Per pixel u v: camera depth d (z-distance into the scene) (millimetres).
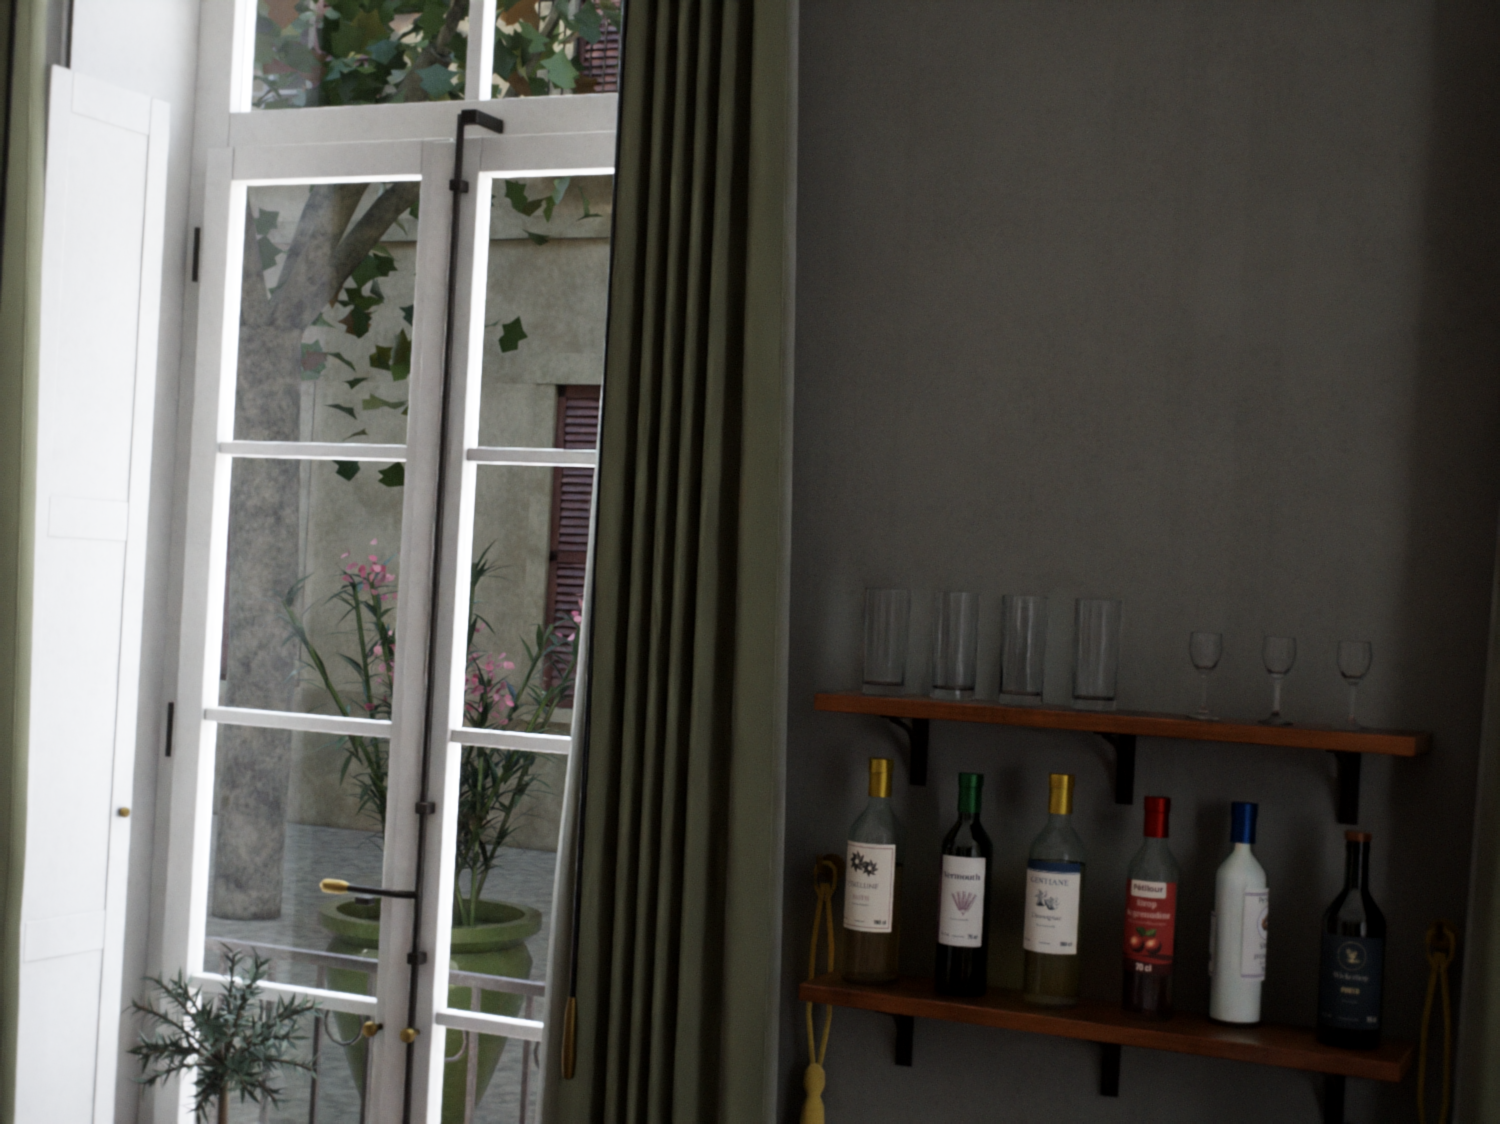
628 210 3126
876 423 3146
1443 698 2814
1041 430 3045
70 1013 3798
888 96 3155
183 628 3994
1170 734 2785
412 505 3801
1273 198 2924
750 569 3032
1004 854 3047
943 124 3119
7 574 3617
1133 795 2975
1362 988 2728
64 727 3755
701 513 3060
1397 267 2855
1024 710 2865
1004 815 3049
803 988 2980
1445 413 2825
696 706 3063
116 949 3889
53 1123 3773
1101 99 3025
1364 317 2871
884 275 3148
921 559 3111
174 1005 3974
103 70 3850
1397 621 2841
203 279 4001
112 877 3872
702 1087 3094
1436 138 2841
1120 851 2980
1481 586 2800
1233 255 2944
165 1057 3577
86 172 3746
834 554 3166
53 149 3669
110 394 3821
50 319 3679
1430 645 2823
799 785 3177
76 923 3797
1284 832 2891
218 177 3994
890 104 3153
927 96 3130
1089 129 3031
